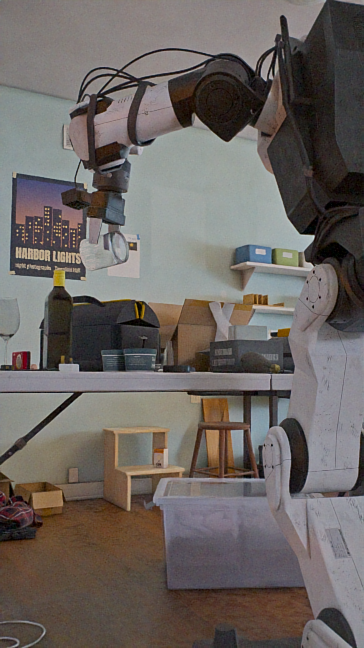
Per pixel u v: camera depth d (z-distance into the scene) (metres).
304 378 1.141
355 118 0.947
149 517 3.176
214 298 4.167
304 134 1.025
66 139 3.748
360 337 1.122
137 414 3.850
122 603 1.964
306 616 1.865
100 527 2.958
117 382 1.442
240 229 4.304
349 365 1.085
